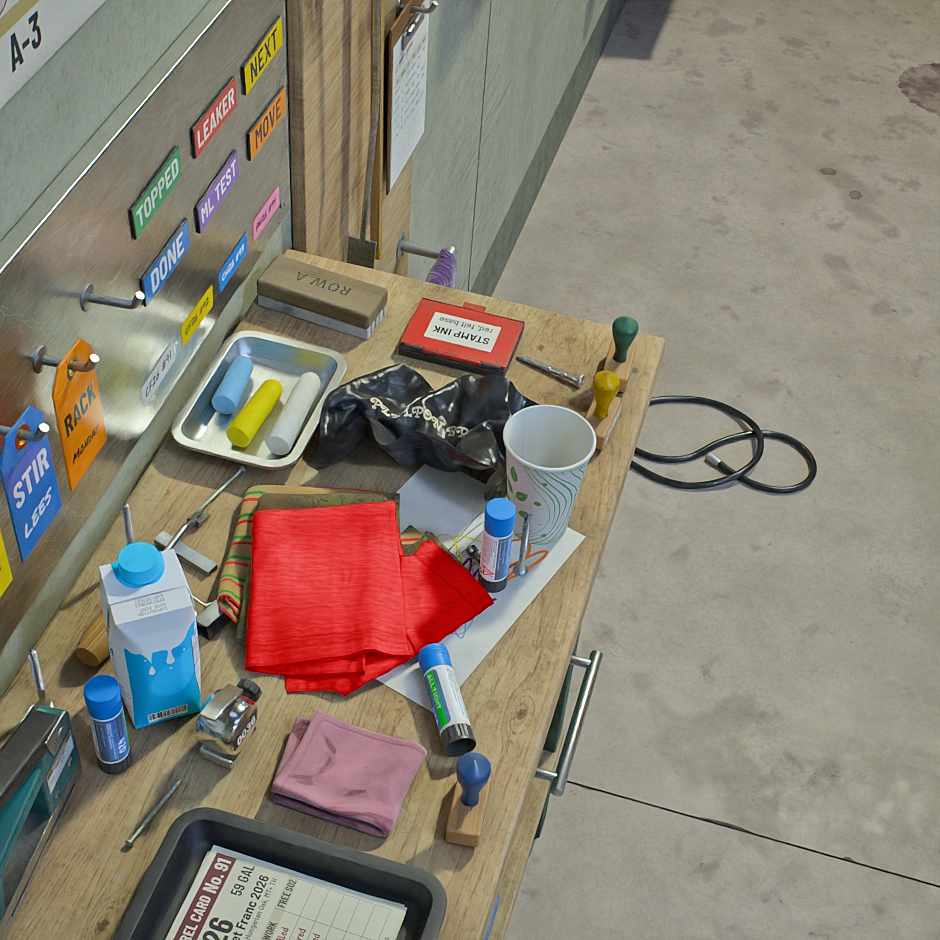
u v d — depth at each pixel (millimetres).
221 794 1143
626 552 2578
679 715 2348
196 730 1137
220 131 1335
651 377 1514
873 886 2163
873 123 3598
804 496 2704
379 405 1416
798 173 3426
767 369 2941
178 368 1378
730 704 2370
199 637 1244
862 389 2920
